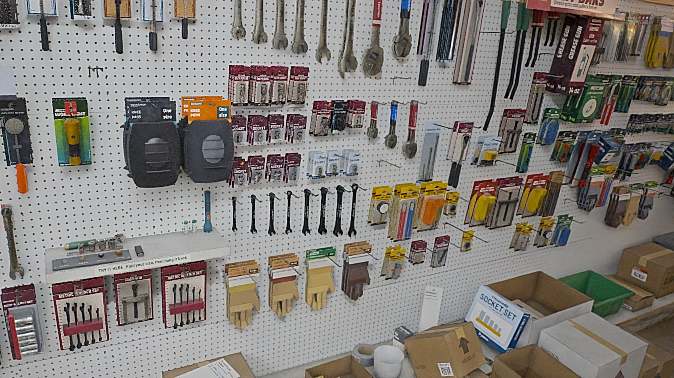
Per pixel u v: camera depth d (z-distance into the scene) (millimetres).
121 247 1703
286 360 2318
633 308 3016
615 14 2571
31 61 1481
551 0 2132
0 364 1654
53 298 1656
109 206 1723
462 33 2189
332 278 2296
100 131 1679
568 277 3084
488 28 2286
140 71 1637
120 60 1597
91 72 1568
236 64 1781
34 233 1632
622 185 3217
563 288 2897
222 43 1735
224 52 1748
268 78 1764
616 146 2779
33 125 1535
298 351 2335
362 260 2244
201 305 1912
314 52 1910
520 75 2469
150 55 1636
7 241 1600
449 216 2535
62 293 1664
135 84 1642
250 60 1801
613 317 2952
